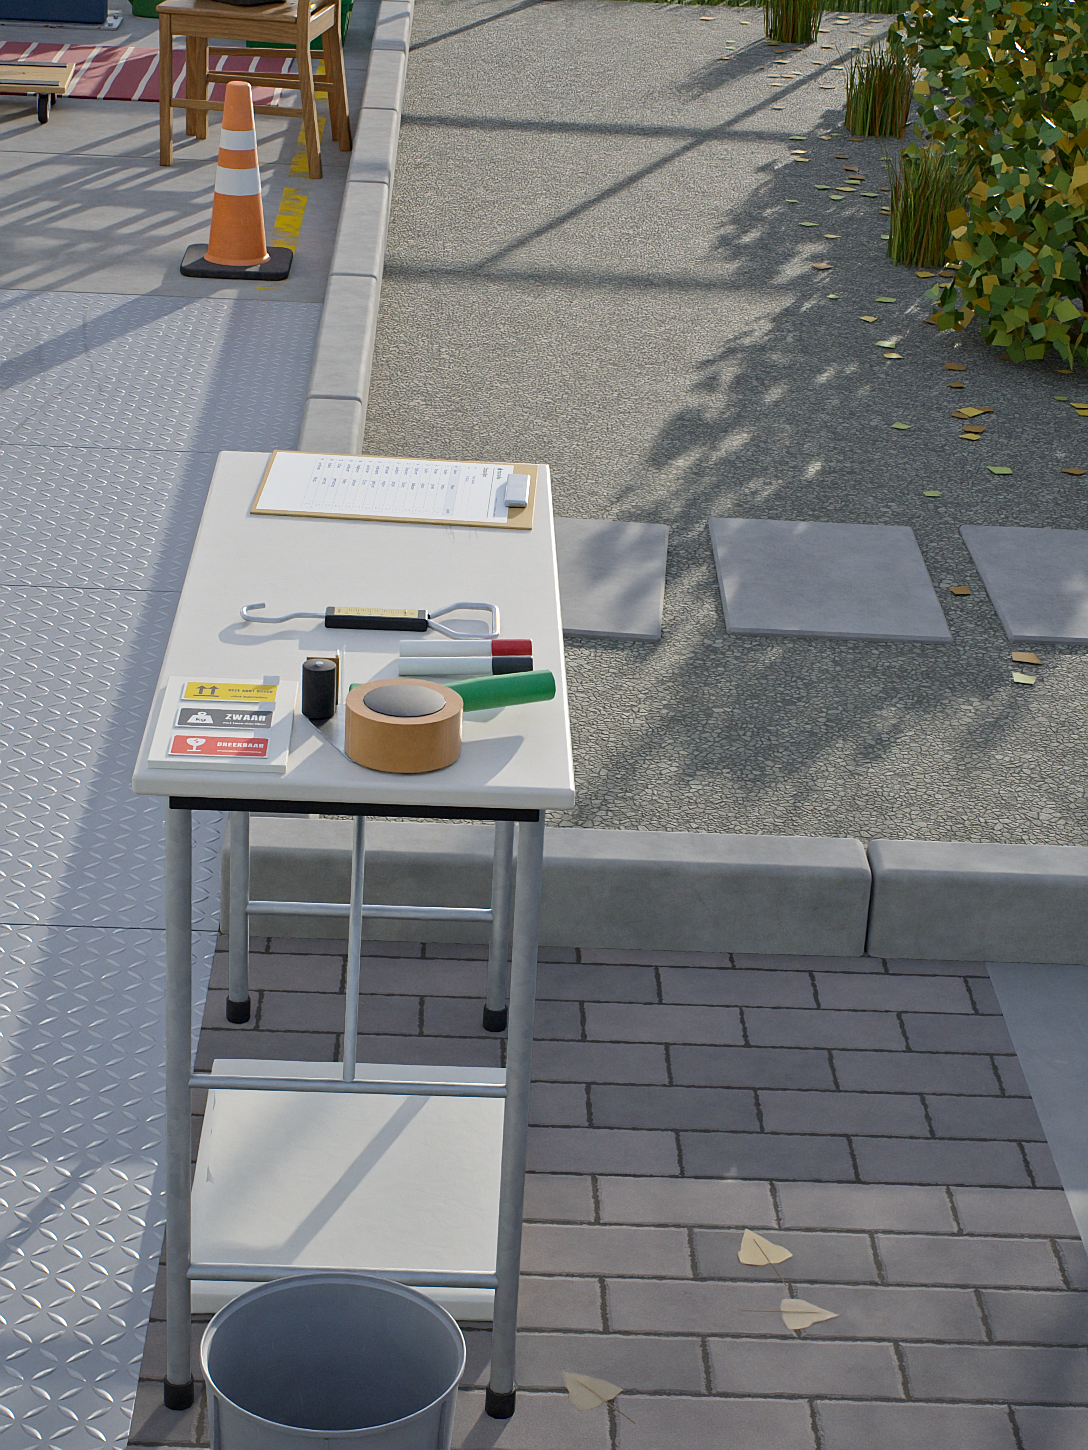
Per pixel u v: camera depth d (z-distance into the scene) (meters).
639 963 3.828
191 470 5.648
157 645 4.788
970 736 4.606
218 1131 3.329
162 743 2.585
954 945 3.875
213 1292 3.032
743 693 4.725
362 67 9.718
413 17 10.706
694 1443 2.882
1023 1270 3.199
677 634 4.958
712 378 6.438
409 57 9.937
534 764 2.604
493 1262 3.109
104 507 5.418
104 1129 3.374
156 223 7.518
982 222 6.670
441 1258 3.111
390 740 2.550
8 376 6.173
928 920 3.859
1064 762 4.528
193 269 7.016
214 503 3.227
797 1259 3.196
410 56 9.956
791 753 4.505
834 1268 3.183
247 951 3.592
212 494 3.255
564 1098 3.493
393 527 3.183
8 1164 3.293
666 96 9.516
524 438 5.953
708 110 9.330
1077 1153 3.436
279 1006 3.669
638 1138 3.416
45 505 5.411
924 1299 3.137
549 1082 3.527
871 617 5.050
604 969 3.807
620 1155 3.379
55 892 3.932
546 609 2.971
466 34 10.424
